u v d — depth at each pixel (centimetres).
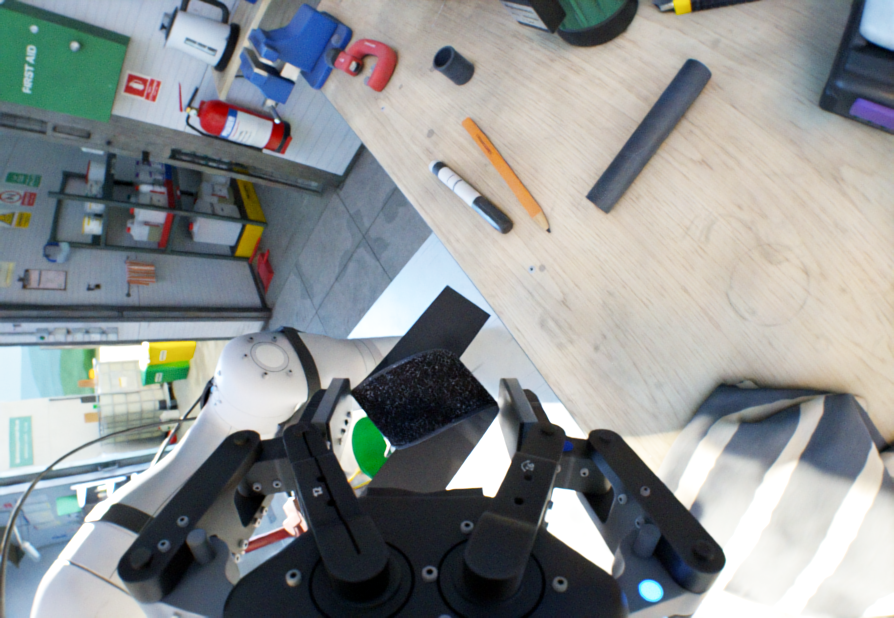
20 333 137.9
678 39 25.6
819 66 18.9
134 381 441.9
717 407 23.4
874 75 14.1
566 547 7.3
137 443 490.0
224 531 8.1
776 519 20.0
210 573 6.6
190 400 420.9
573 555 7.0
